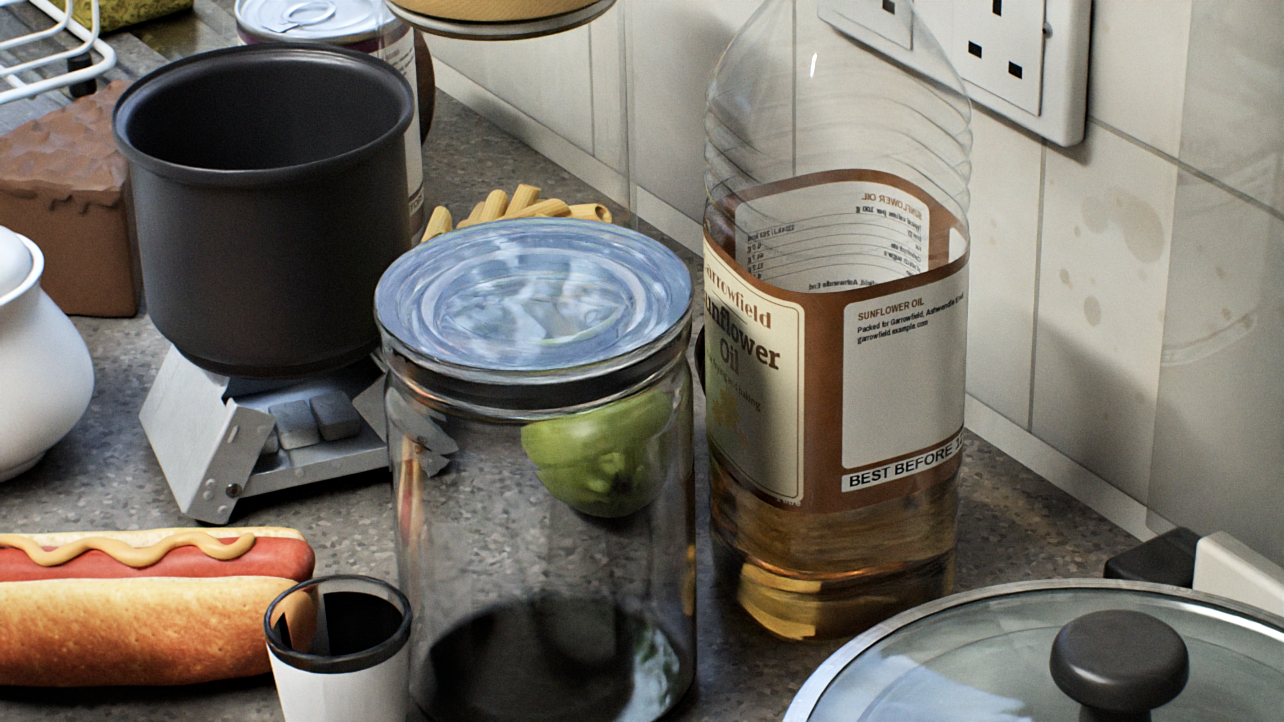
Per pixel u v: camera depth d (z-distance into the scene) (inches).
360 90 43.54
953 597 34.53
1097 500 43.52
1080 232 42.31
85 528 43.33
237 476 42.99
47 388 43.52
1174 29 39.29
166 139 43.37
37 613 38.87
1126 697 30.33
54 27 56.93
